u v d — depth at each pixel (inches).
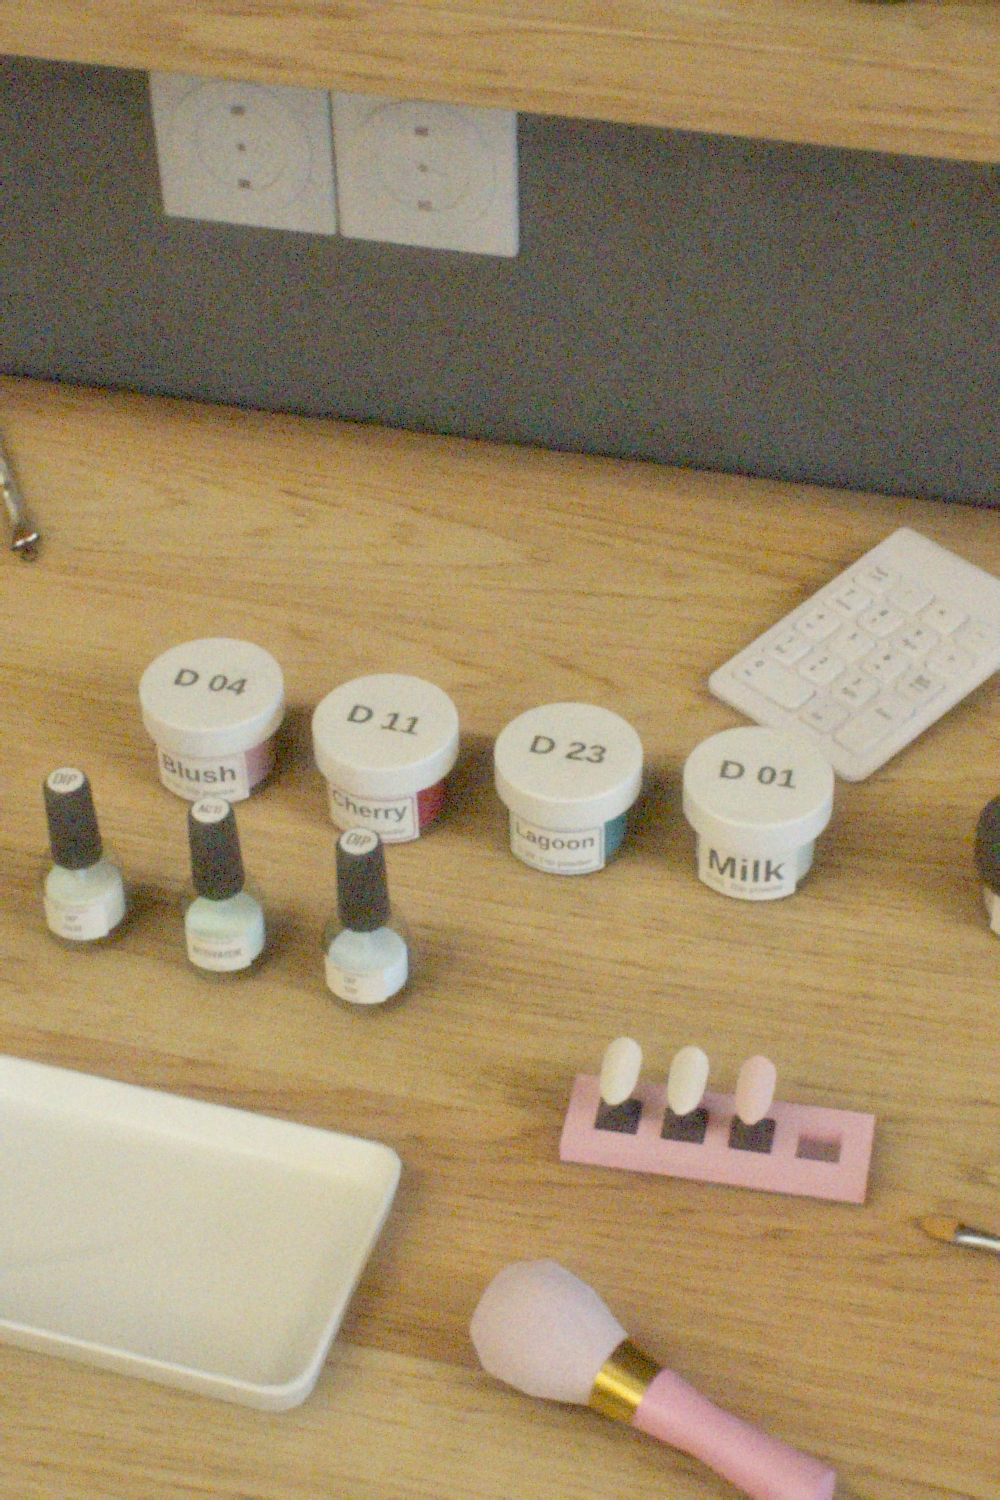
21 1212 38.68
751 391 50.51
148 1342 37.02
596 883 43.43
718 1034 41.05
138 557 49.75
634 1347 35.58
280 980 42.05
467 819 44.56
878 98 37.29
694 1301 37.51
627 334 50.38
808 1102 40.05
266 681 44.44
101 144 50.56
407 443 52.13
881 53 36.97
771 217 48.02
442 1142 39.65
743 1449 34.73
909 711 45.43
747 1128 38.79
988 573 47.71
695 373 50.56
